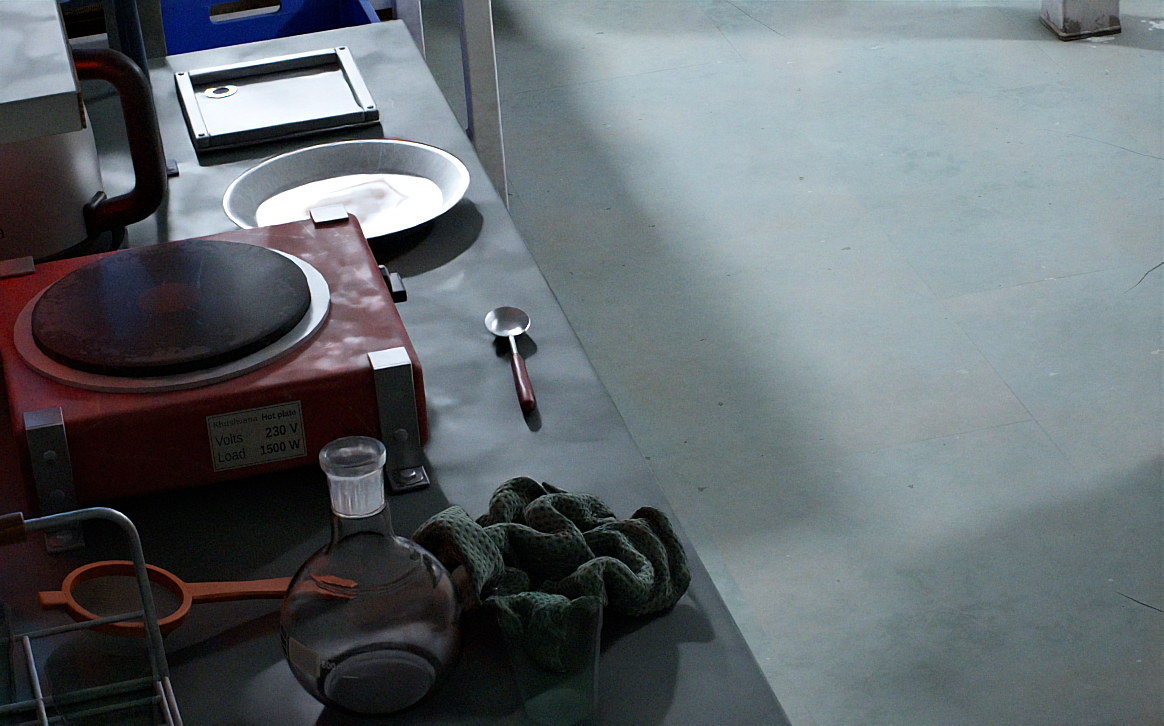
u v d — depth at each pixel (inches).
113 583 72.00
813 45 188.29
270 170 91.86
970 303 155.39
